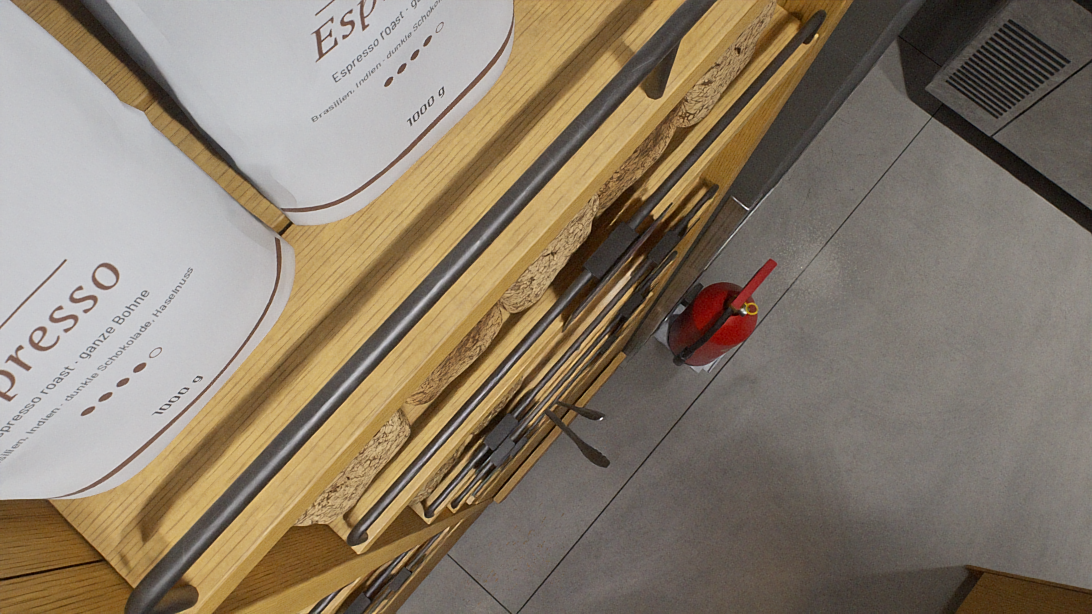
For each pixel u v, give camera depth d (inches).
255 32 6.45
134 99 11.57
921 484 93.70
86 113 5.87
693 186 36.24
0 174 5.39
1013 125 94.23
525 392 34.23
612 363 79.50
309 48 7.03
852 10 23.86
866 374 96.57
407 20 7.86
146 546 10.20
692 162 20.57
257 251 9.03
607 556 92.11
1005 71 88.77
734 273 99.42
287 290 10.40
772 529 92.67
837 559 91.91
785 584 91.34
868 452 94.54
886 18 23.16
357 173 9.58
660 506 93.30
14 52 5.18
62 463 8.22
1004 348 97.18
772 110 28.04
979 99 94.65
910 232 100.47
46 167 5.65
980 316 98.07
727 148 32.44
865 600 90.91
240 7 6.13
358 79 7.84
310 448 10.46
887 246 100.08
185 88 6.93
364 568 23.00
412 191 11.24
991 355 97.00
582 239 20.66
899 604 90.80
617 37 11.75
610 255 19.90
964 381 96.33
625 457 94.55
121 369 7.57
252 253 8.85
